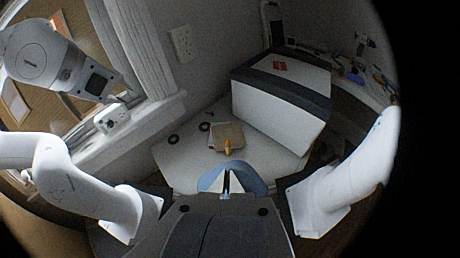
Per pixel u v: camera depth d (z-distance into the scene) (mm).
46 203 225
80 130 333
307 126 187
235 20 439
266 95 267
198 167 335
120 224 155
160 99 400
